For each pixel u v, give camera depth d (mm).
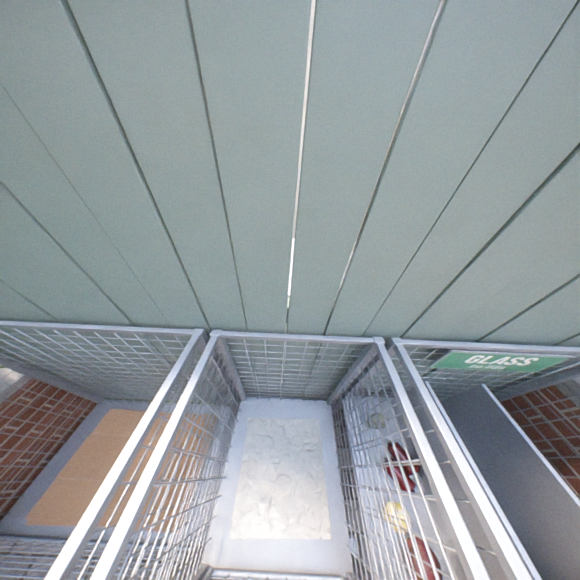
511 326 487
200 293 446
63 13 173
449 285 399
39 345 680
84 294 459
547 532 487
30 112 222
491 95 199
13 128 237
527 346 508
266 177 262
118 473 282
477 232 312
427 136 225
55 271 407
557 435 671
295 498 687
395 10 167
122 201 294
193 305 474
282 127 224
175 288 432
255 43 181
